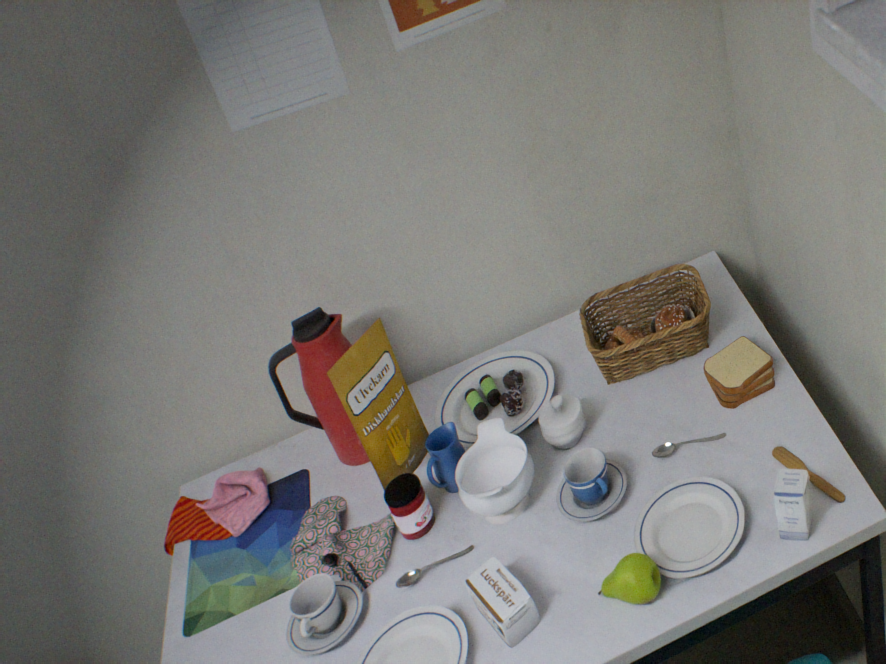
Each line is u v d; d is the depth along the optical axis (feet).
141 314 5.472
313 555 5.332
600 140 6.023
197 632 5.118
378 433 5.377
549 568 4.960
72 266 5.205
